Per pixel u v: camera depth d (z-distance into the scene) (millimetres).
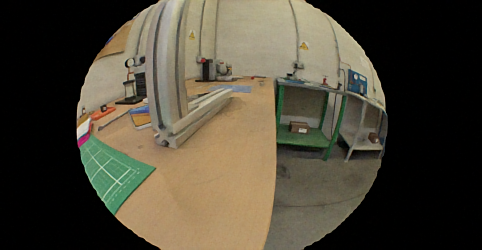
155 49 143
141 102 461
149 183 124
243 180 140
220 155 182
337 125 1224
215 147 199
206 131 246
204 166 160
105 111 362
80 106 284
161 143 197
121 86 597
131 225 59
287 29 1384
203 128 257
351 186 925
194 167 157
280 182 1193
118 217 57
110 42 327
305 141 1487
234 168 158
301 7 1061
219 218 94
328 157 1493
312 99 1727
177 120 185
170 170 148
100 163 127
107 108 397
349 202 717
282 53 1572
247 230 82
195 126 239
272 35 1487
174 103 173
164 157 171
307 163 1429
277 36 1476
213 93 368
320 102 1709
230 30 1578
